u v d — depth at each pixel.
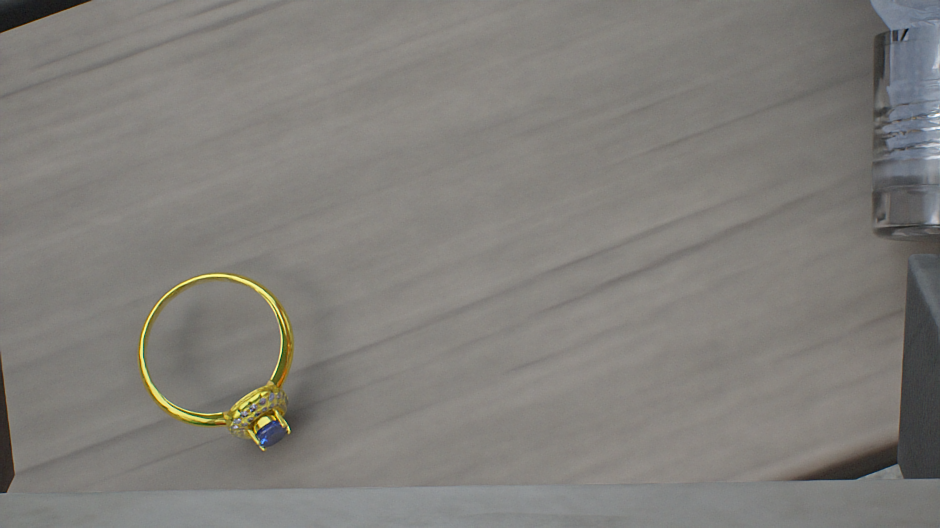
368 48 0.268
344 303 0.259
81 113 0.268
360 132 0.265
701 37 0.265
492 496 0.056
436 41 0.268
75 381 0.259
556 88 0.265
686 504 0.055
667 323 0.255
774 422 0.251
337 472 0.253
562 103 0.264
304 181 0.264
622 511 0.055
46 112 0.269
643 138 0.262
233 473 0.254
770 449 0.250
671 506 0.055
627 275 0.257
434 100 0.265
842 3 0.265
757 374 0.253
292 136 0.266
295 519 0.055
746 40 0.265
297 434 0.255
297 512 0.055
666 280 0.257
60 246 0.264
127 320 0.261
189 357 0.259
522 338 0.256
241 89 0.268
